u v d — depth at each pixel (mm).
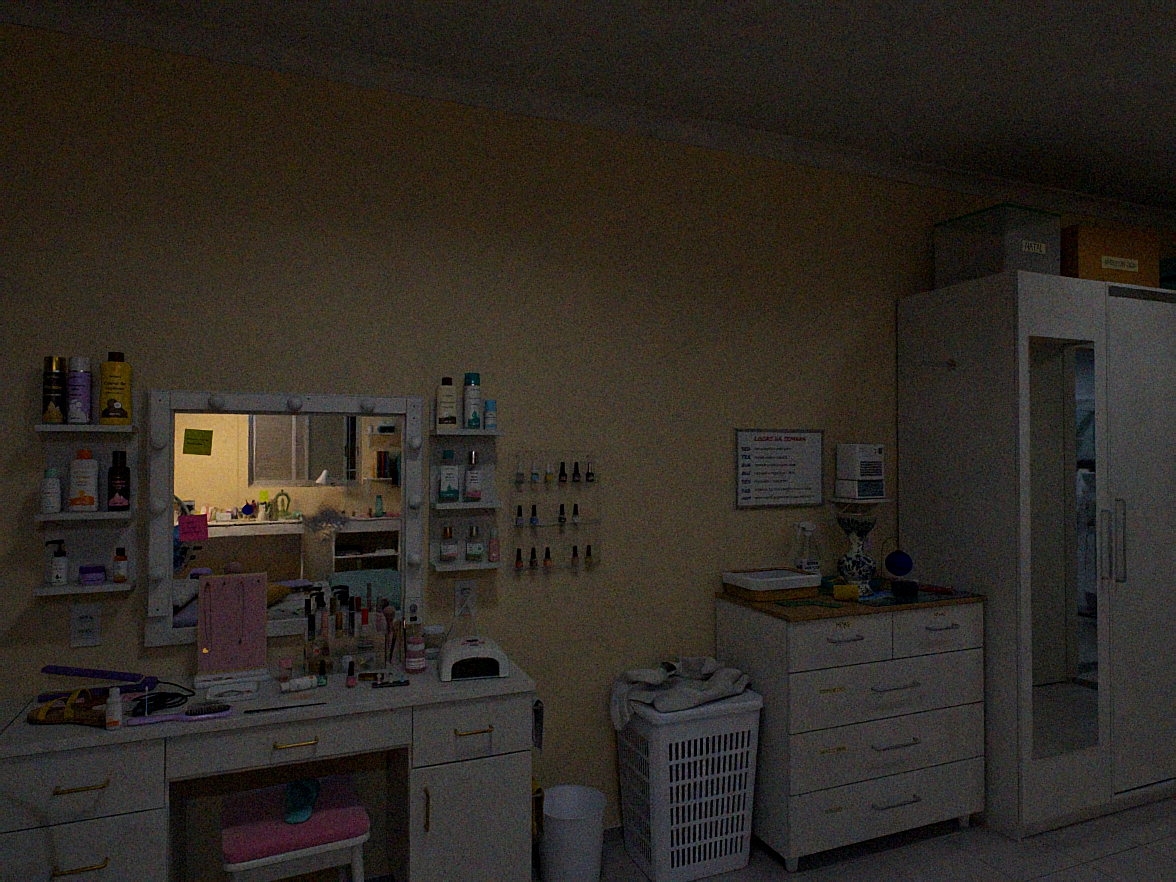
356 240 2473
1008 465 2823
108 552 2182
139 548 2222
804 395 3153
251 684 2138
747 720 2580
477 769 2142
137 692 2092
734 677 2679
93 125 2196
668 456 2902
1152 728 3063
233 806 2091
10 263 2114
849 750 2625
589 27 2273
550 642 2706
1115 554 2994
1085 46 2376
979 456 2939
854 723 2645
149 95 2252
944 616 2804
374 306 2491
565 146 2760
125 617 2206
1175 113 2848
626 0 2136
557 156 2747
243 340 2338
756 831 2697
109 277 2205
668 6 2164
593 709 2765
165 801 1860
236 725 1898
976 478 2951
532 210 2707
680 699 2517
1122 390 3027
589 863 2426
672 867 2527
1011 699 2804
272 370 2369
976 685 2861
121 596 2203
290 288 2393
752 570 2991
